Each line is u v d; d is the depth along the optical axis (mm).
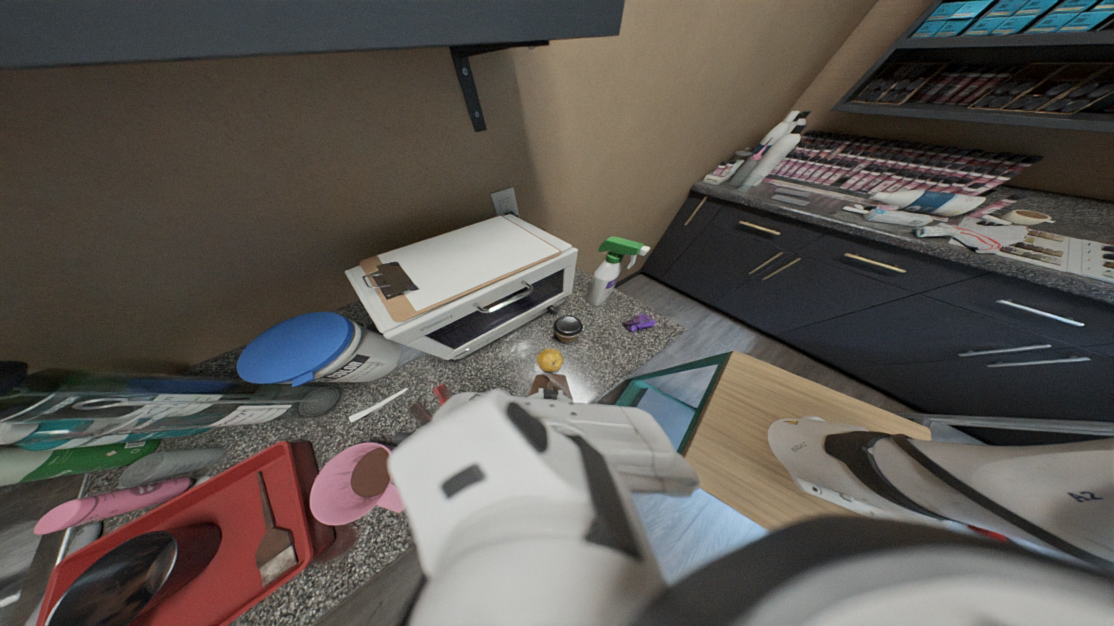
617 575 56
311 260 388
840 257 887
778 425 408
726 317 1556
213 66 211
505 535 64
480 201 485
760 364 495
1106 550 172
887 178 866
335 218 360
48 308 268
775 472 373
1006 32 576
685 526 900
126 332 325
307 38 132
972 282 709
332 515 306
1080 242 673
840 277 932
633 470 133
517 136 420
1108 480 170
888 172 851
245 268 345
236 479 367
